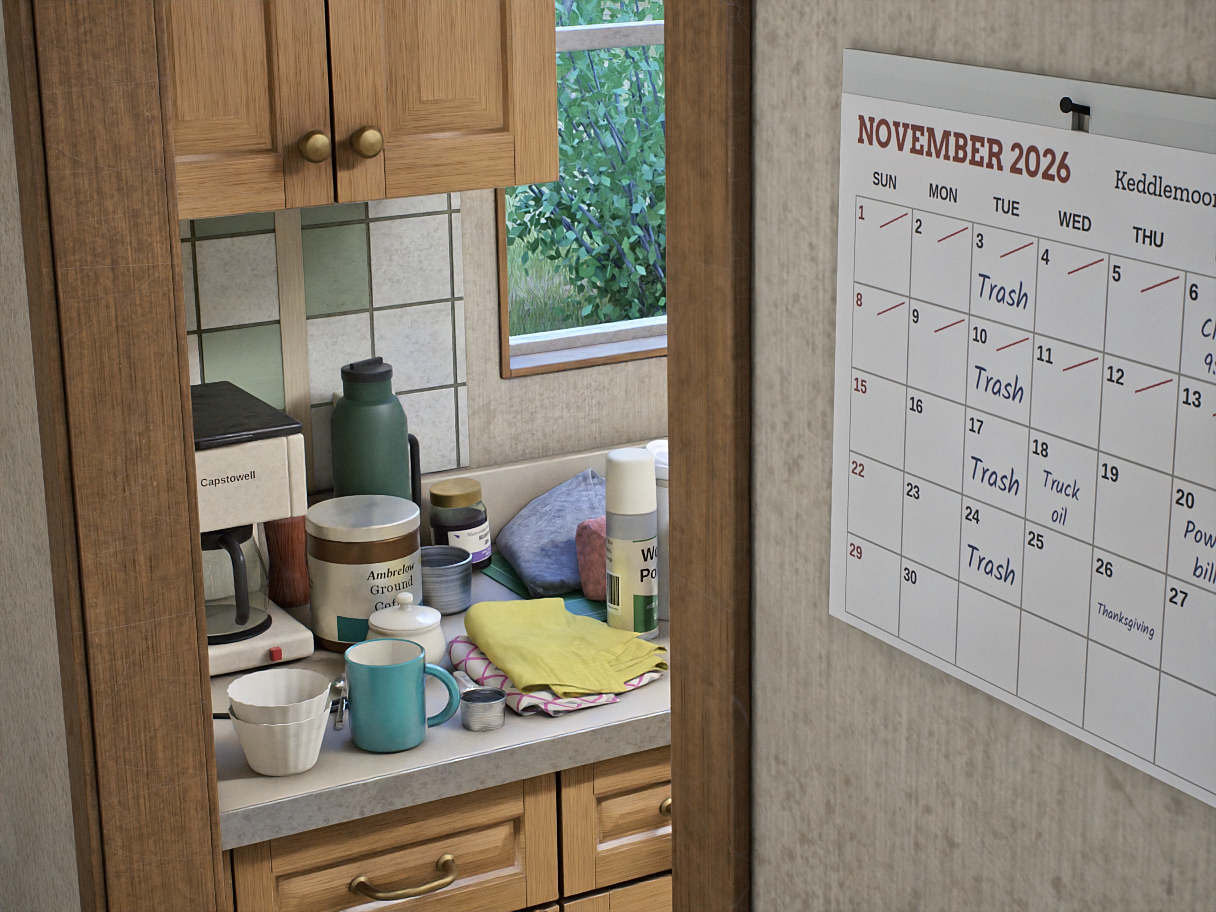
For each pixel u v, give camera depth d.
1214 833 0.780
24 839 2.366
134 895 2.110
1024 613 0.841
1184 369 0.751
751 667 1.032
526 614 2.576
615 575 2.597
